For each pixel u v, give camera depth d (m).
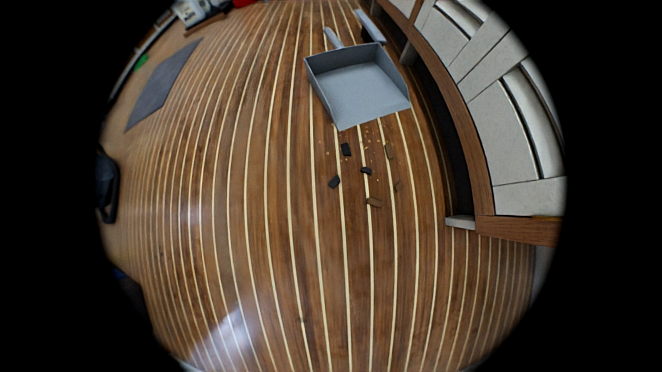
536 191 0.064
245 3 0.477
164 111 0.332
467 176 0.210
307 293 0.223
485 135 0.123
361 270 0.228
